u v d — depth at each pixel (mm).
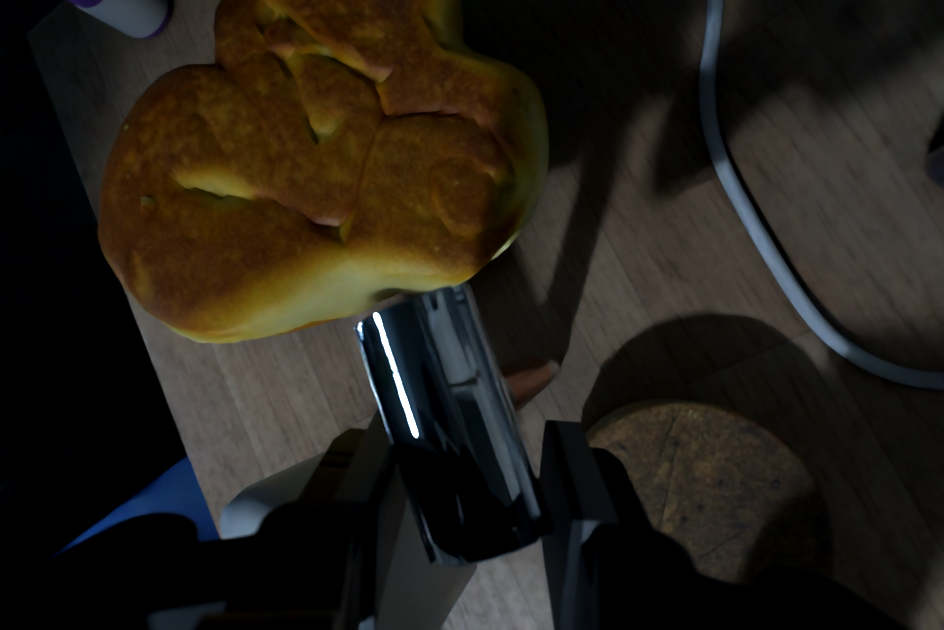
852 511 169
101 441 1332
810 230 172
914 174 164
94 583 59
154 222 176
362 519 79
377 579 83
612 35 190
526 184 155
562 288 195
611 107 190
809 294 172
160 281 171
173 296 169
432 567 165
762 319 176
